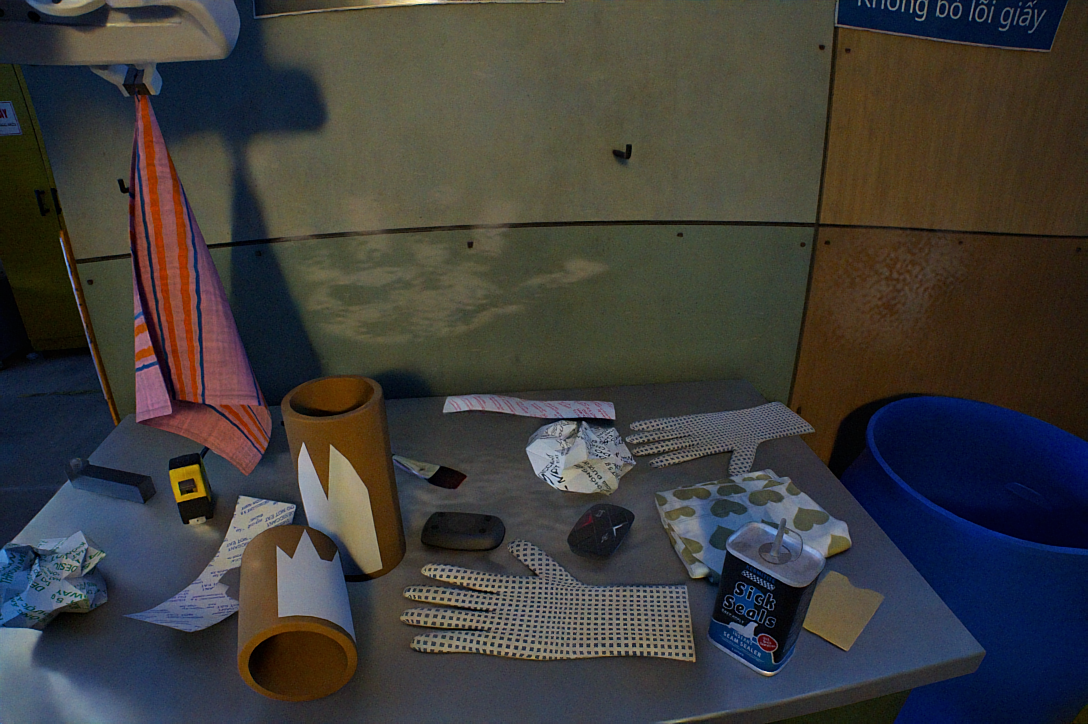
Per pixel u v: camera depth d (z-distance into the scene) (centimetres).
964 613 64.7
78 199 73.7
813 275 92.7
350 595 55.3
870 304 96.1
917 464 102.1
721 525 63.2
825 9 74.7
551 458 70.7
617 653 49.1
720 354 96.8
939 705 69.9
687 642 49.5
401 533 59.6
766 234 88.9
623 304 91.2
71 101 68.2
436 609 53.3
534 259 86.7
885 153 84.9
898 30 76.4
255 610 41.9
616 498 69.5
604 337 93.2
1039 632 61.1
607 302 90.8
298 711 43.2
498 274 87.0
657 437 80.3
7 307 301.7
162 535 61.7
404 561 59.9
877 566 57.3
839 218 88.9
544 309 90.1
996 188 89.3
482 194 81.8
